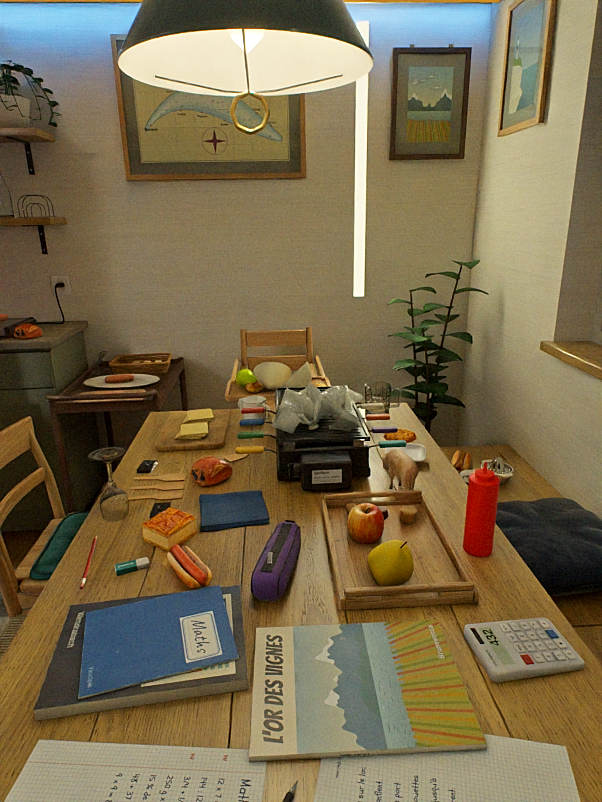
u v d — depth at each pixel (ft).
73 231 8.135
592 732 2.282
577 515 4.969
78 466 8.188
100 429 9.144
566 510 5.114
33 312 8.473
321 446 4.401
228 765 2.170
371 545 3.569
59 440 6.872
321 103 7.795
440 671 2.563
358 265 8.532
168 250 8.303
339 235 8.385
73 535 5.437
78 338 8.382
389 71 7.719
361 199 8.225
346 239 8.411
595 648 3.964
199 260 8.377
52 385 7.380
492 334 7.921
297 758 2.185
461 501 4.132
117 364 7.957
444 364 9.149
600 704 2.411
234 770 2.150
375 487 4.369
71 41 7.373
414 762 2.169
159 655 2.625
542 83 6.102
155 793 2.070
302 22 2.313
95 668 2.556
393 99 7.767
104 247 8.233
